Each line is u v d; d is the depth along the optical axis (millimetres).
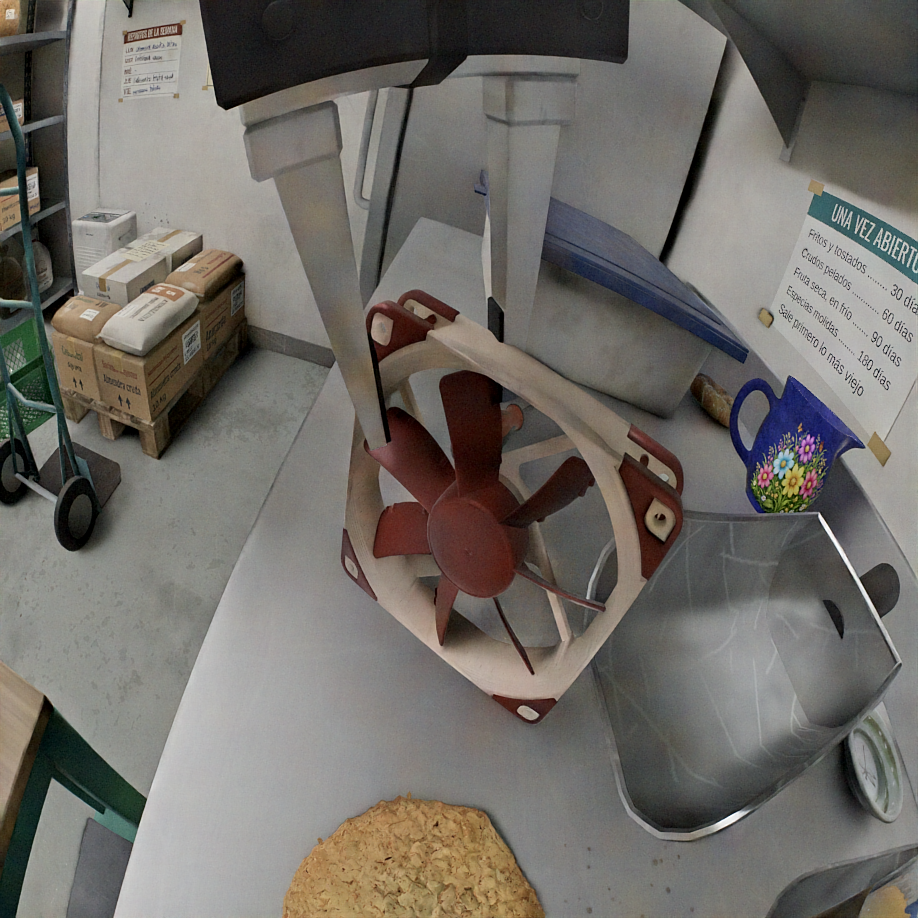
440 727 166
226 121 1417
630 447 128
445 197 845
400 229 888
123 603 932
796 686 216
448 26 59
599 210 822
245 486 1377
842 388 367
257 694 151
